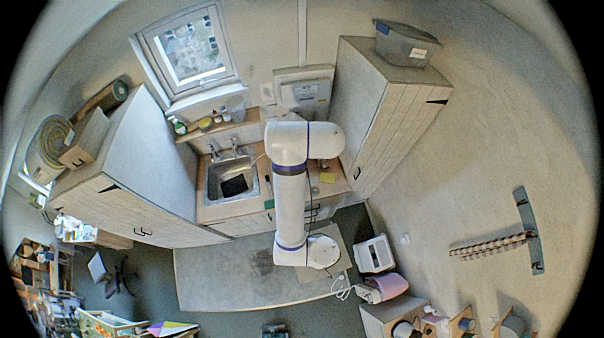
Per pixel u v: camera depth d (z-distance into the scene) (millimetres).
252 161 1369
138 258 1730
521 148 322
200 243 1708
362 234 1941
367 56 661
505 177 426
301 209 731
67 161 352
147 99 737
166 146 934
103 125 475
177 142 1025
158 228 1031
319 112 1335
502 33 218
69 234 1069
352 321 1470
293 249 794
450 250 808
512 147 369
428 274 1018
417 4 561
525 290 212
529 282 205
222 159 1386
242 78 929
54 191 362
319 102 1137
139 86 668
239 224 1424
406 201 1278
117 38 399
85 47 296
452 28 453
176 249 1845
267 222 1545
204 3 525
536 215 250
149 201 697
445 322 700
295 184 657
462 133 649
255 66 882
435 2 447
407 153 1143
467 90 539
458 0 319
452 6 373
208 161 1381
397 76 588
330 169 1325
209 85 971
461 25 395
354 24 735
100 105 518
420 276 1118
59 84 295
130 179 579
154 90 773
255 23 657
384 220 1692
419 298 1072
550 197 181
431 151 917
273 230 1993
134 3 310
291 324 1483
